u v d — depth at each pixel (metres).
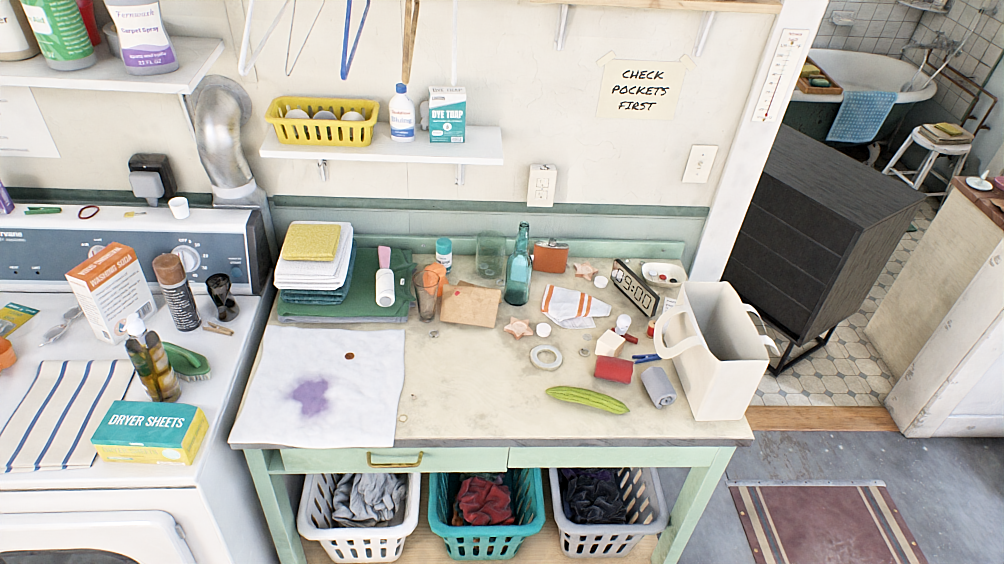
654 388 1.469
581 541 1.895
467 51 1.488
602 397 1.448
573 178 1.730
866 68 4.298
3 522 1.291
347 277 1.629
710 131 1.658
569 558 2.000
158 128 1.577
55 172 1.643
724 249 1.896
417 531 2.034
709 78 1.563
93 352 1.480
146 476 1.253
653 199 1.789
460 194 1.746
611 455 1.515
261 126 1.586
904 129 4.360
